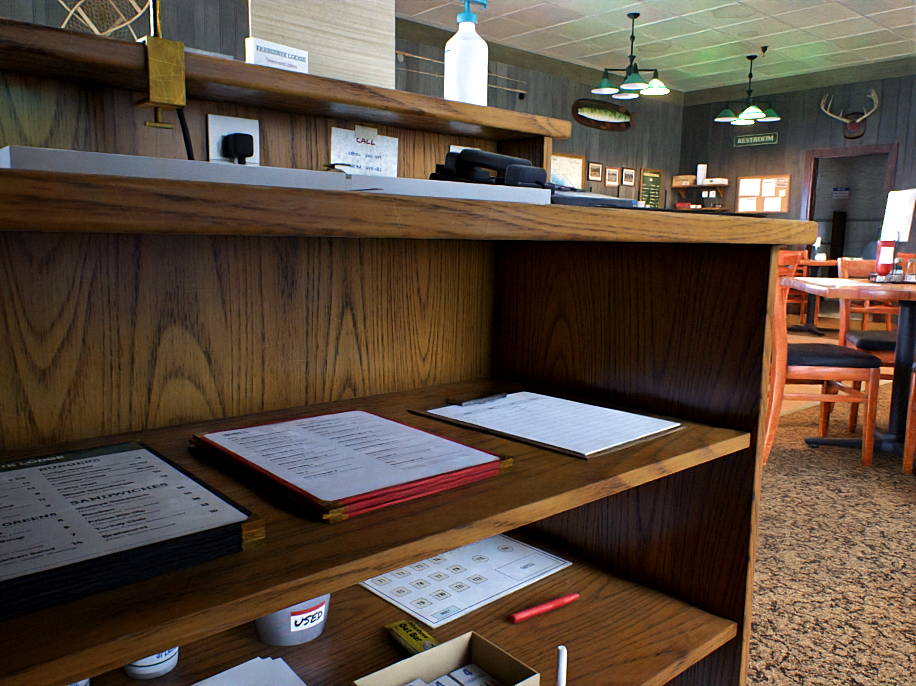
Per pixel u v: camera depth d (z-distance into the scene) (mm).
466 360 1315
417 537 626
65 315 877
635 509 1146
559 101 9038
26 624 479
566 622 1021
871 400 3065
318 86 929
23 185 358
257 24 1034
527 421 1009
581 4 6848
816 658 1672
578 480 782
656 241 718
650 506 1125
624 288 1129
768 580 2051
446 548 643
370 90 980
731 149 10284
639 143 10197
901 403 3274
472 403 1102
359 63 1142
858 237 11966
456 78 1235
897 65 8689
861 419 3967
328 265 1106
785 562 2169
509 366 1328
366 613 1035
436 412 1051
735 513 1021
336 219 475
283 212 450
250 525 591
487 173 1020
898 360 3268
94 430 913
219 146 970
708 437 965
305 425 926
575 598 1076
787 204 9750
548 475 797
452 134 1227
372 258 1157
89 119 870
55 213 368
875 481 2931
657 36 7868
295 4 1066
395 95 1007
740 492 1013
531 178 902
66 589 506
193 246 968
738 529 1020
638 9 6966
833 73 9216
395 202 504
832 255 11888
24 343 852
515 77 8506
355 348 1155
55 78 842
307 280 1085
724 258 1004
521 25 7553
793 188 9694
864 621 1841
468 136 1247
